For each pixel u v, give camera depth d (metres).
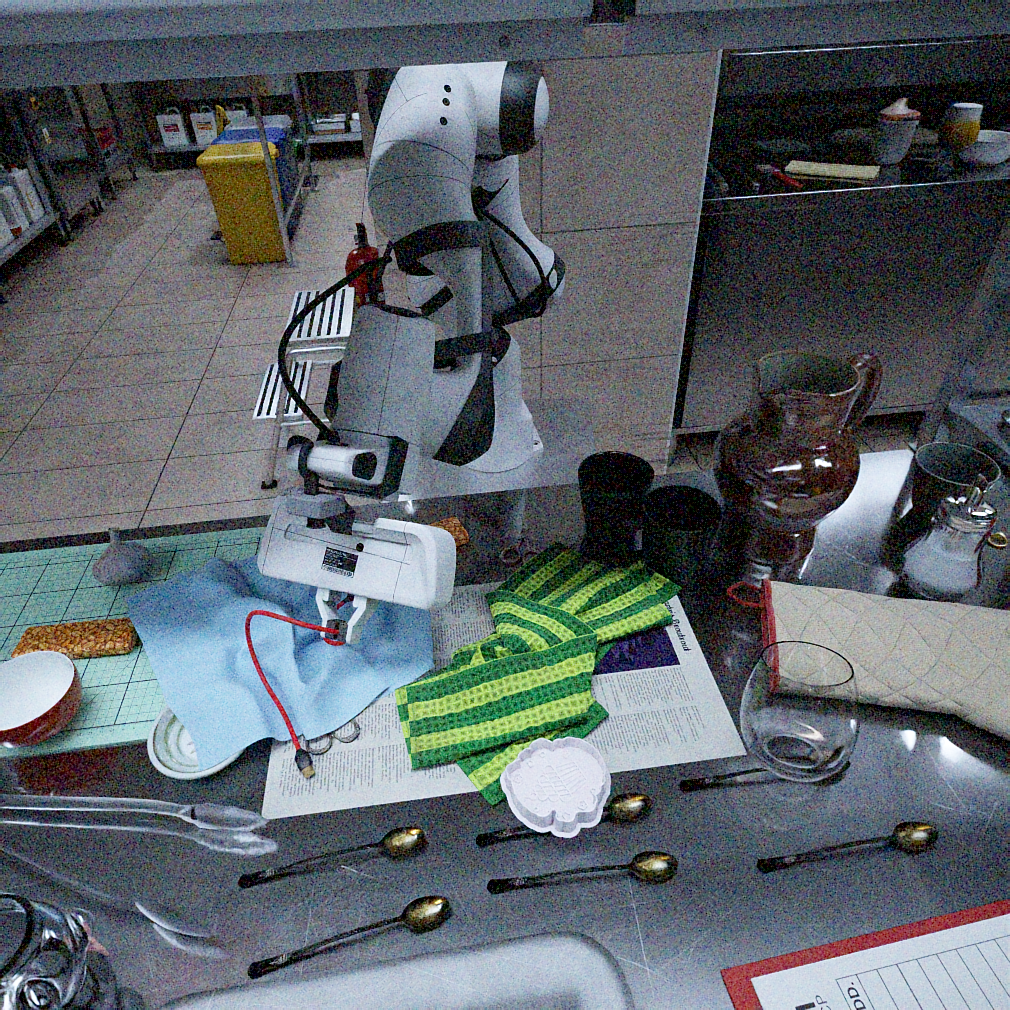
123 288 3.988
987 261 2.129
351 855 0.576
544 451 1.364
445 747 0.638
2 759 0.656
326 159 6.258
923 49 2.004
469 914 0.538
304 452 0.597
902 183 1.947
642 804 0.597
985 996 0.483
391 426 0.649
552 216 1.768
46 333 3.543
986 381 2.431
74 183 4.693
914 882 0.546
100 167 5.299
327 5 0.397
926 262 2.106
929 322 2.234
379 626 0.756
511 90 0.800
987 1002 0.480
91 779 0.637
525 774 0.595
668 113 1.657
